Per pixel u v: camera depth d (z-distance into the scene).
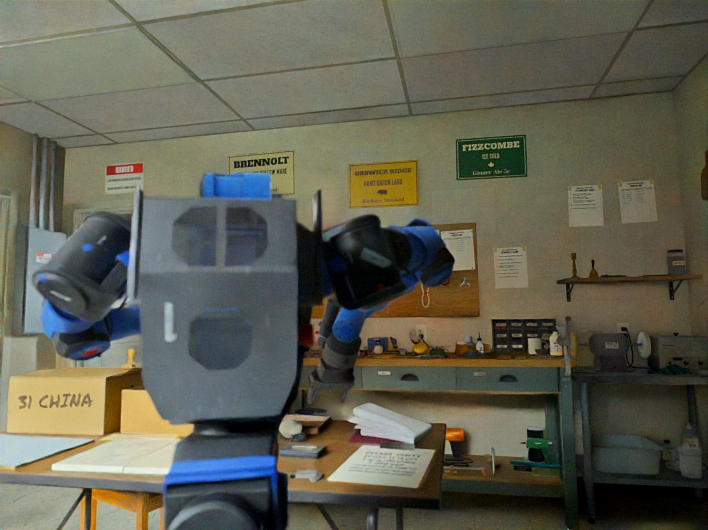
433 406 3.328
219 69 2.845
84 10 2.279
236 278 0.623
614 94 3.255
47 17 2.329
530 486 2.717
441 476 1.145
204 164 3.850
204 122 3.627
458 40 2.555
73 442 1.469
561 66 2.871
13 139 3.642
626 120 3.248
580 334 3.183
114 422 1.642
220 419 0.693
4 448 1.413
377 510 1.135
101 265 0.736
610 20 2.398
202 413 0.629
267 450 0.653
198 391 0.626
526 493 2.718
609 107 3.277
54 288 0.707
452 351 3.167
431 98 3.275
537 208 3.311
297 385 0.717
